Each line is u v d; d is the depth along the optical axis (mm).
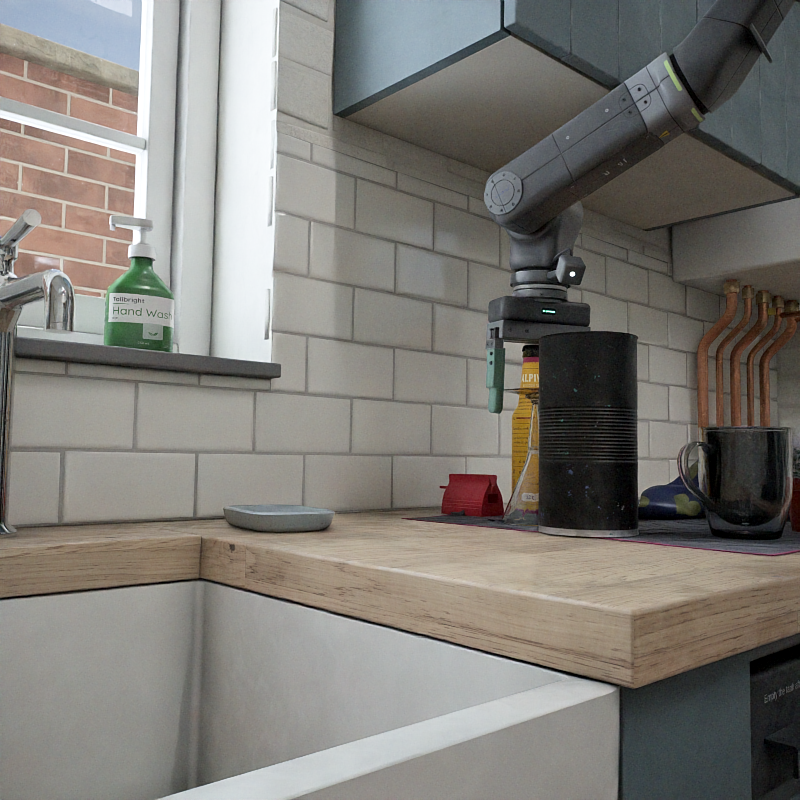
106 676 673
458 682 490
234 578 694
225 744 685
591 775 391
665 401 1631
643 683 407
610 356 776
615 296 1524
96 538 701
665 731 469
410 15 974
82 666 660
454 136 1150
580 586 478
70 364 830
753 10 707
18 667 627
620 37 986
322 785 284
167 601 713
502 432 1285
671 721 474
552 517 786
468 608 488
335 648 582
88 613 666
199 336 1101
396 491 1126
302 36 1058
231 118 1109
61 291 584
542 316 898
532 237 891
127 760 680
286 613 632
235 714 677
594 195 1399
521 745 356
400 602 534
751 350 1824
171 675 711
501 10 864
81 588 666
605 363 774
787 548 690
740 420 1764
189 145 1103
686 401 1687
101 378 852
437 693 503
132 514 867
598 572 538
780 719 647
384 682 540
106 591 677
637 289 1576
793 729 647
